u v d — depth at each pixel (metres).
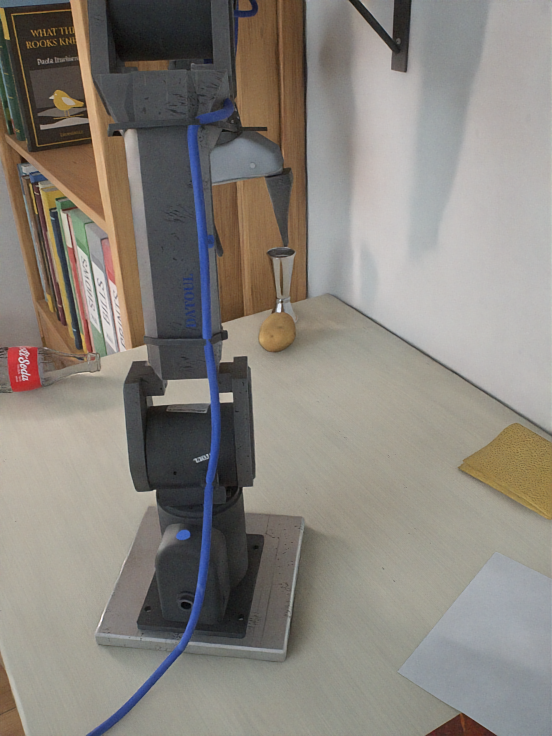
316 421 0.771
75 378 0.860
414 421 0.765
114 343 1.130
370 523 0.638
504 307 0.753
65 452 0.738
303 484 0.685
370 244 0.930
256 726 0.479
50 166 1.214
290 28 0.906
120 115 0.419
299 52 0.926
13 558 0.614
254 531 0.616
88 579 0.592
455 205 0.774
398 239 0.876
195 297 0.455
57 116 1.290
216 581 0.507
